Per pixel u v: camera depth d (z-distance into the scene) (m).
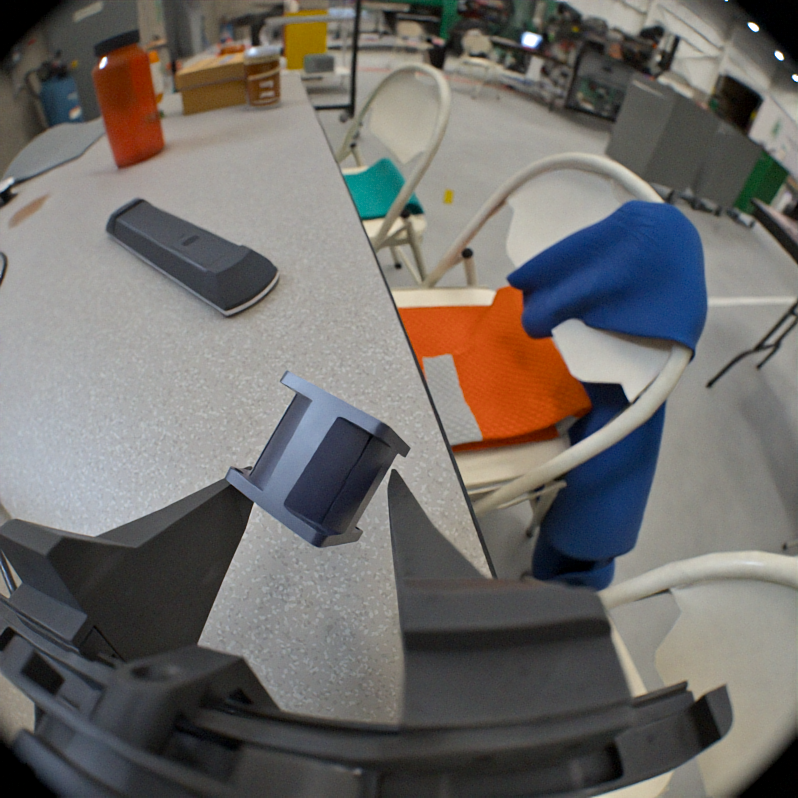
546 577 0.706
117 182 0.361
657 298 0.317
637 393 0.350
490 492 0.517
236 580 0.154
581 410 0.497
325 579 0.160
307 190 0.339
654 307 0.321
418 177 0.651
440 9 5.087
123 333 0.225
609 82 2.805
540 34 3.789
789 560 0.161
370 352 0.232
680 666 0.234
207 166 0.373
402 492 0.103
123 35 0.229
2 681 0.087
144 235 0.252
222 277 0.225
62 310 0.234
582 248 0.390
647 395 0.326
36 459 0.167
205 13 6.899
